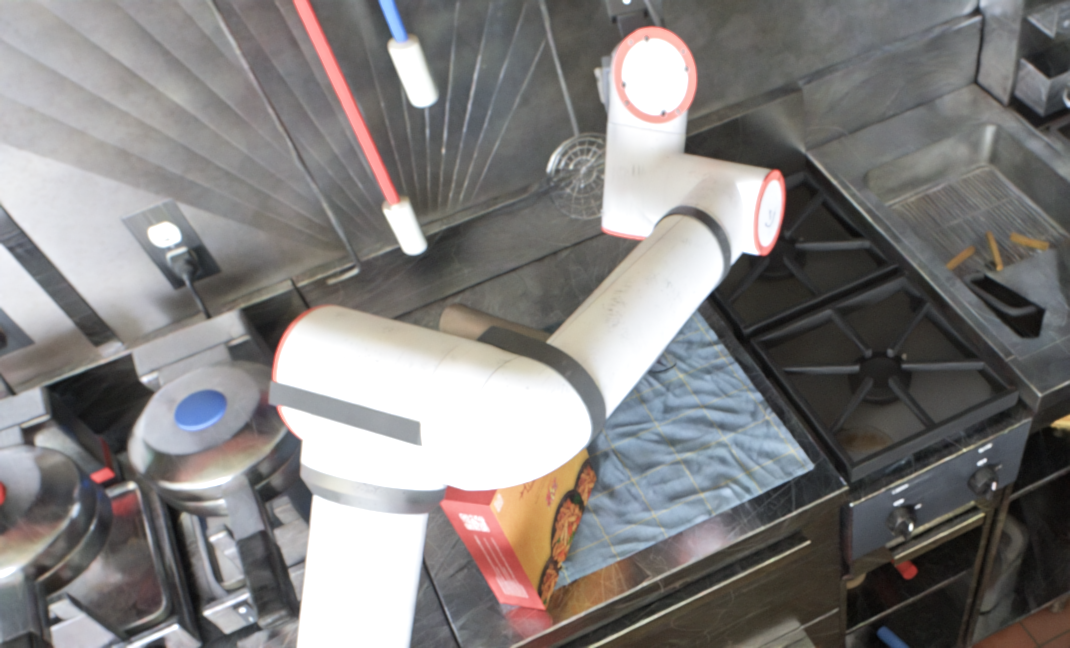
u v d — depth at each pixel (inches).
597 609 45.57
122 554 47.90
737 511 47.59
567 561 46.56
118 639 43.70
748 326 54.10
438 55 47.74
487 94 50.32
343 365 28.07
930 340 54.79
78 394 51.51
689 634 53.20
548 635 45.31
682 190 36.61
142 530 48.58
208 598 47.69
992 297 53.56
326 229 51.82
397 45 43.49
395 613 31.41
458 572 47.18
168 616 45.87
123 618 45.90
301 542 44.35
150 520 48.68
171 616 45.86
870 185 60.81
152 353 47.15
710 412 50.99
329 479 28.92
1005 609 77.04
